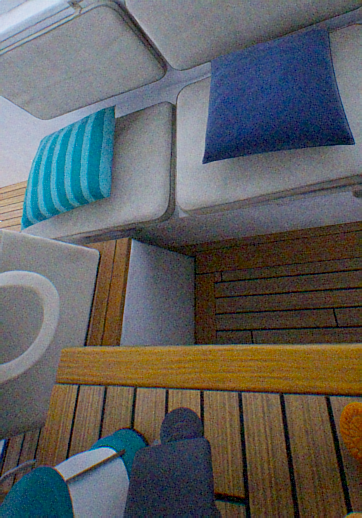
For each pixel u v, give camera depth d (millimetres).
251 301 1055
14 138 1554
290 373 350
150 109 1140
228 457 335
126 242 891
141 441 364
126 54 1022
